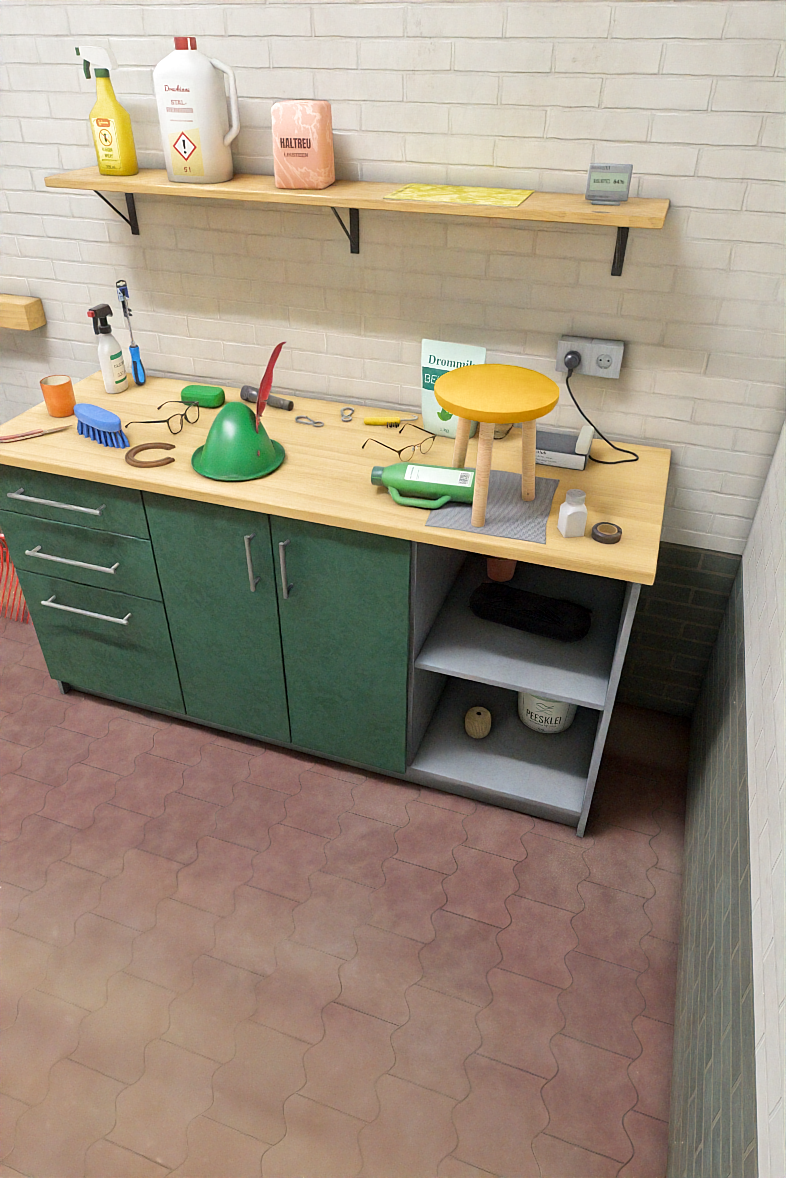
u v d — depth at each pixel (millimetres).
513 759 2238
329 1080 1650
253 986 1811
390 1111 1604
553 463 1950
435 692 2350
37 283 2426
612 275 1863
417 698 2121
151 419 2192
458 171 1856
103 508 2014
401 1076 1657
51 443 2068
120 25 1929
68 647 2411
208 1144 1557
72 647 2404
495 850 2107
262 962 1857
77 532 2112
